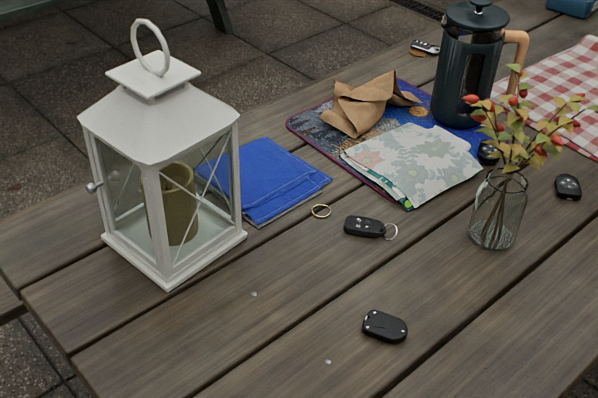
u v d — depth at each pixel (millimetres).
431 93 1294
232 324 847
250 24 3214
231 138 849
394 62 1387
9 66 2863
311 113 1224
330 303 877
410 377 790
